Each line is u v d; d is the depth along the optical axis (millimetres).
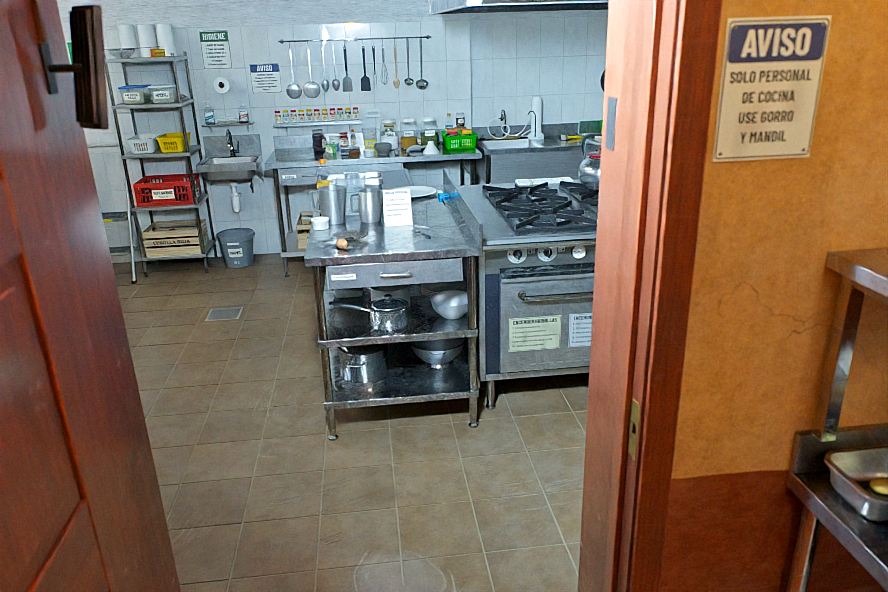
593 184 3720
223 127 5598
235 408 3525
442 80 5672
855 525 1236
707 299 1238
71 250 1200
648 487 1356
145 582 1408
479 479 2912
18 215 929
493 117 5926
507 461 3026
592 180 3706
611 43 1327
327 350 3066
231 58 5423
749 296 1246
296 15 5373
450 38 5565
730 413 1332
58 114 1186
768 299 1253
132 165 5618
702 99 1096
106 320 1335
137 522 1426
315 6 5367
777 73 1105
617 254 1373
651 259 1209
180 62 5390
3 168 899
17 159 937
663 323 1230
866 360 1326
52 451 985
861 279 1150
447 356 3365
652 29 1108
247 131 5631
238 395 3652
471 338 3124
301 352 4124
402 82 5640
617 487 1426
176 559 2515
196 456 3131
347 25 5440
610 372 1462
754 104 1118
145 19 5259
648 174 1191
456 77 5676
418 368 3444
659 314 1223
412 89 5669
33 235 967
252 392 3678
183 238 5462
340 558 2496
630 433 1365
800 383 1327
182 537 2624
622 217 1332
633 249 1251
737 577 1486
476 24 5644
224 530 2655
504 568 2427
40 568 937
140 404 1492
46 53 1147
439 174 5946
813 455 1369
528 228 3157
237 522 2697
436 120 5780
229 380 3814
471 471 2966
